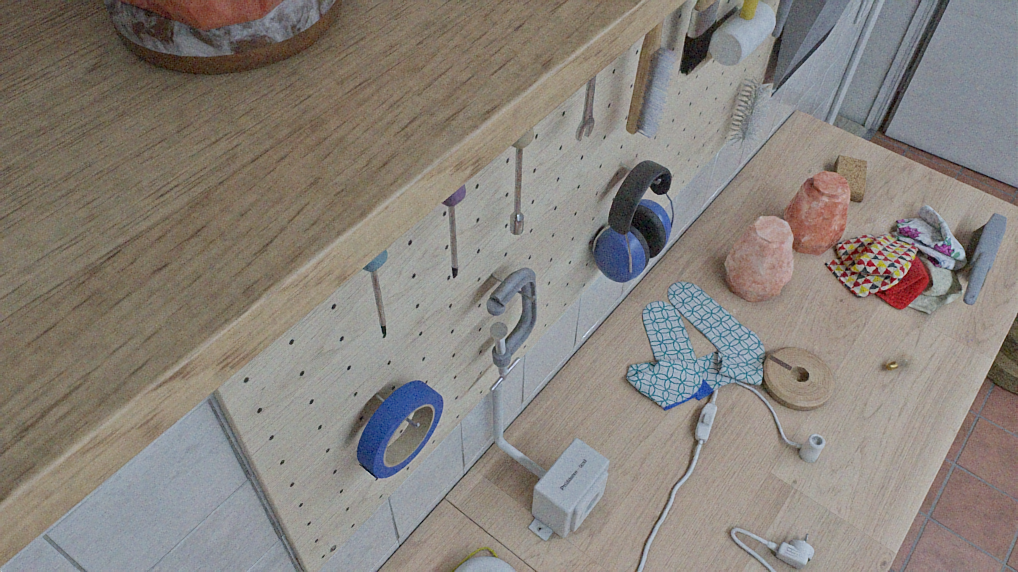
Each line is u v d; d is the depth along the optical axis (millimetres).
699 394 1413
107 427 217
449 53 323
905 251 1564
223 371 245
